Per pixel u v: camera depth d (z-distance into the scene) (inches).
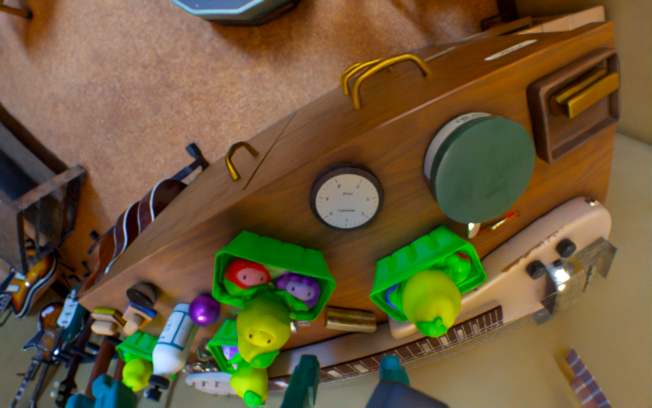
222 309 12.25
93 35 26.23
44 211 34.59
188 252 10.02
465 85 7.17
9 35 21.92
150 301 10.62
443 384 13.30
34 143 33.05
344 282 11.41
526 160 7.02
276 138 18.79
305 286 8.68
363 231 9.88
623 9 12.86
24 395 30.14
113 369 30.88
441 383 13.41
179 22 27.89
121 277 10.86
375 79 19.27
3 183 30.18
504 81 7.08
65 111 31.33
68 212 40.91
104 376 4.47
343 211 8.56
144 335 13.70
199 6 19.90
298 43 31.32
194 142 37.38
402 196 9.14
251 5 20.57
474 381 12.48
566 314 12.30
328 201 8.32
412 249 9.92
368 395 14.92
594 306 11.47
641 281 10.35
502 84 7.13
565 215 9.24
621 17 13.48
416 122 7.74
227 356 11.17
